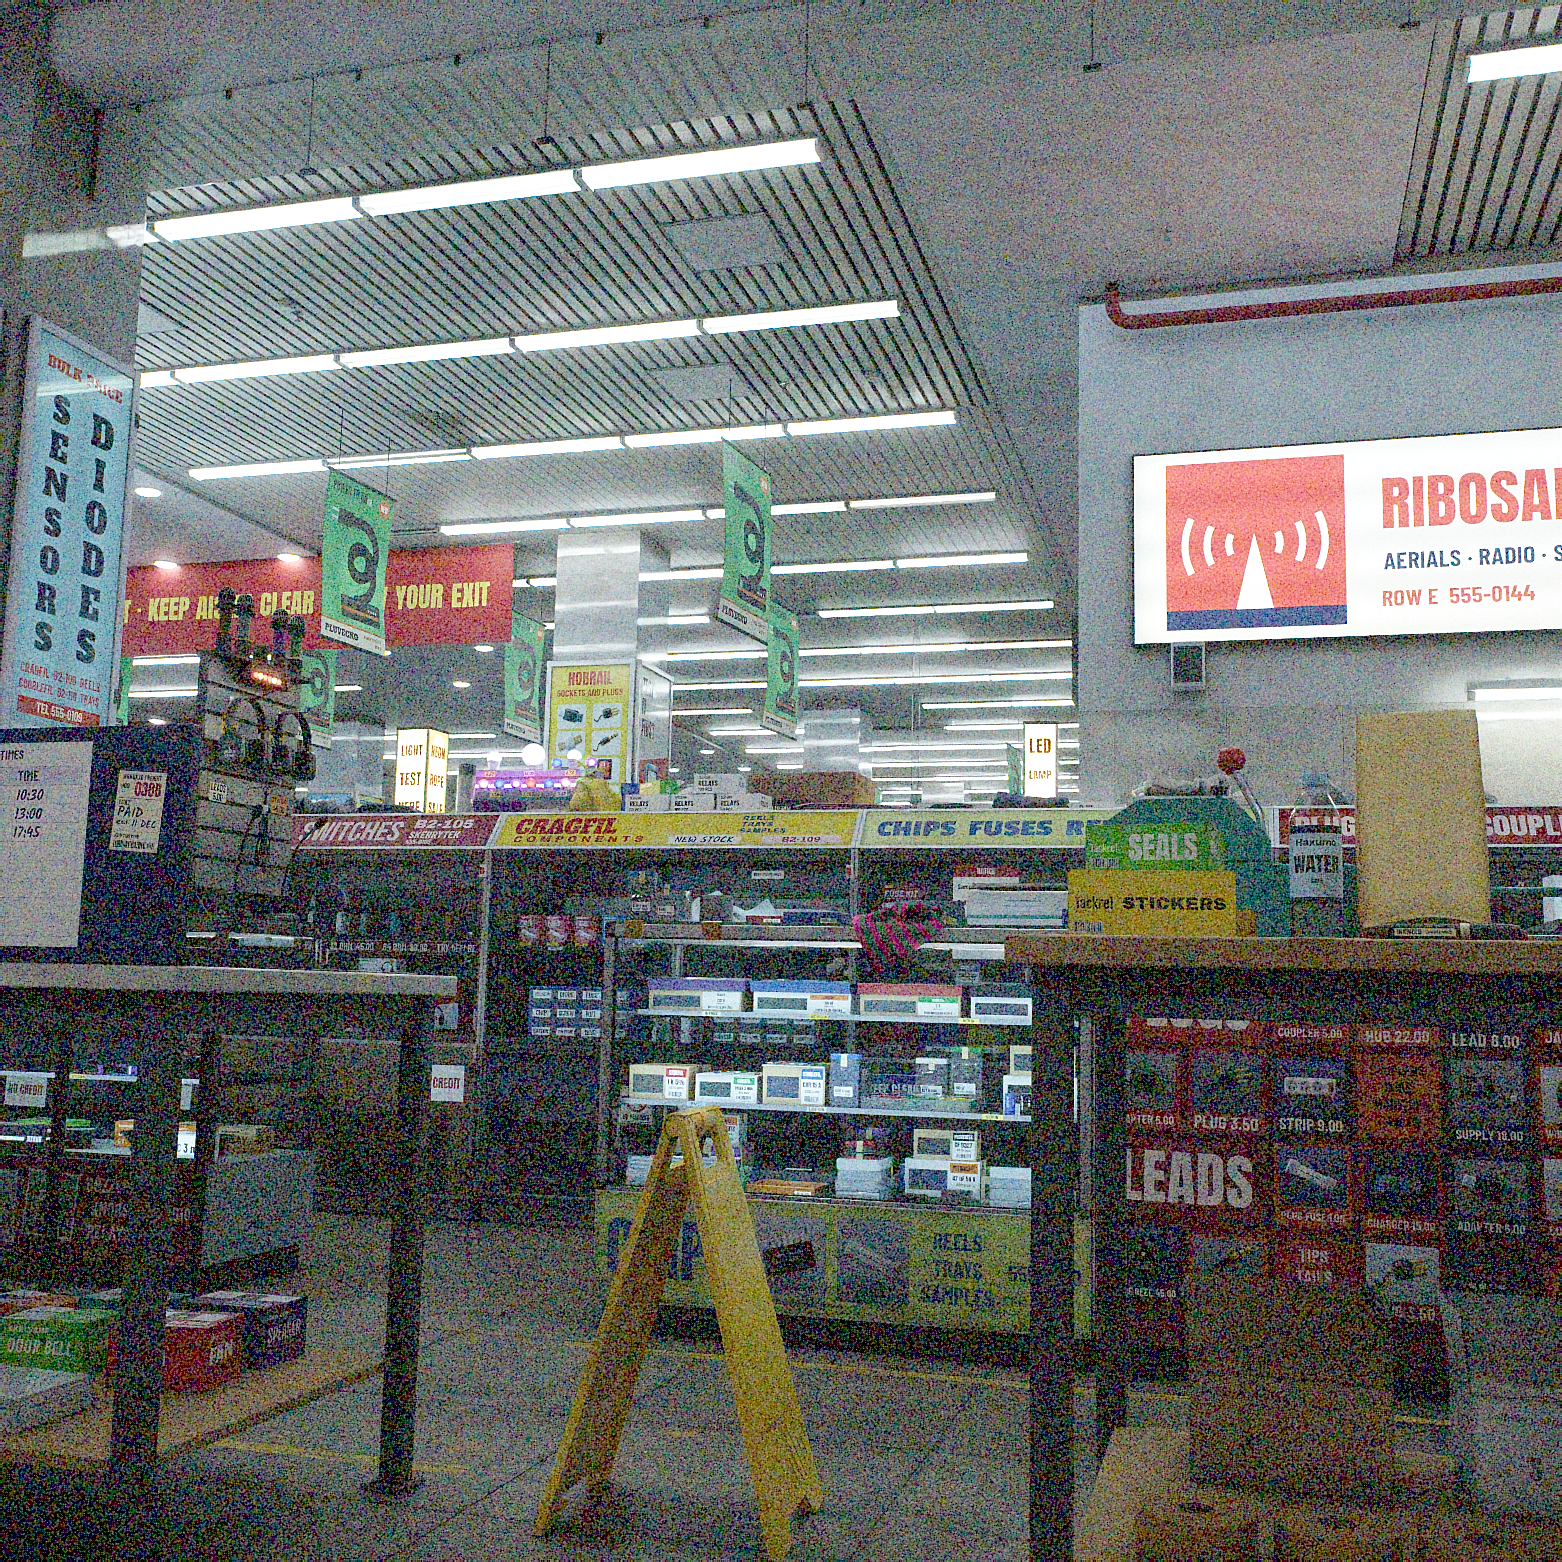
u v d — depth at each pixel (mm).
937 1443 2936
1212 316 9184
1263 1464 2012
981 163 8067
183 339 10657
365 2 7094
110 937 2054
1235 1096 3502
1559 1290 3284
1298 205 8410
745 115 7777
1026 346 10306
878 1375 3454
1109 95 7435
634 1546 2351
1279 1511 1727
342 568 11910
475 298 9937
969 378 10993
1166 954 1646
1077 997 1698
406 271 9562
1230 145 7841
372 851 5849
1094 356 9503
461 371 11092
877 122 7808
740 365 10865
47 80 7546
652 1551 2332
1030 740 6041
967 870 5265
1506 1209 3329
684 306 9955
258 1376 2464
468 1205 5617
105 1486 2569
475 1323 3888
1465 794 1870
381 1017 2560
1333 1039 3462
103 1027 2079
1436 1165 3376
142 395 11696
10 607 7210
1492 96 7478
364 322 10312
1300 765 8895
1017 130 7753
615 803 5985
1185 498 9191
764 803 5718
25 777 2121
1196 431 9282
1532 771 8566
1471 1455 1954
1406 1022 1607
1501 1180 3339
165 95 7725
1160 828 1735
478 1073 5625
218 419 12156
